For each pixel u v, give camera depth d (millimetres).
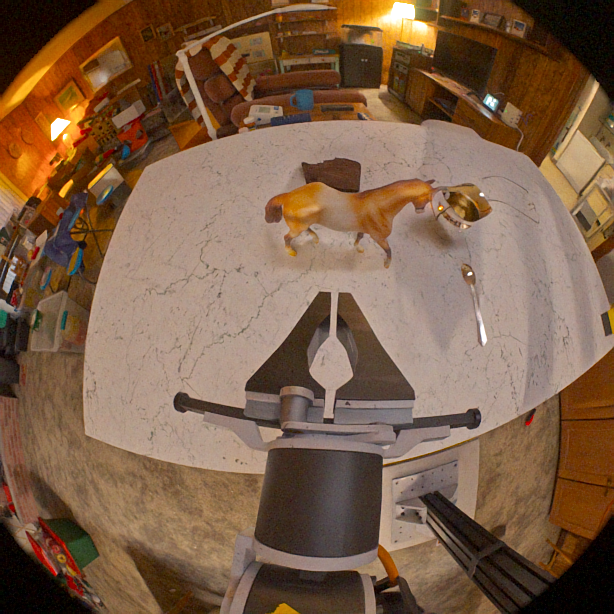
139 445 268
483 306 300
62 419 973
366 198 226
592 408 414
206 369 306
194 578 576
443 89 1287
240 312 331
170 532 723
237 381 298
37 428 926
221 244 377
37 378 1111
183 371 308
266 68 1992
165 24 797
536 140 754
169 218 420
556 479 529
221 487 848
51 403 1020
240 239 376
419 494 411
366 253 346
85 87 1060
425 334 297
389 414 100
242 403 287
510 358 266
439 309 306
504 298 300
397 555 623
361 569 610
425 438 92
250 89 926
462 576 431
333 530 53
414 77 1414
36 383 1093
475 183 395
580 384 550
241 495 831
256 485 849
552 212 362
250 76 904
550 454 637
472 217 300
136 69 1313
